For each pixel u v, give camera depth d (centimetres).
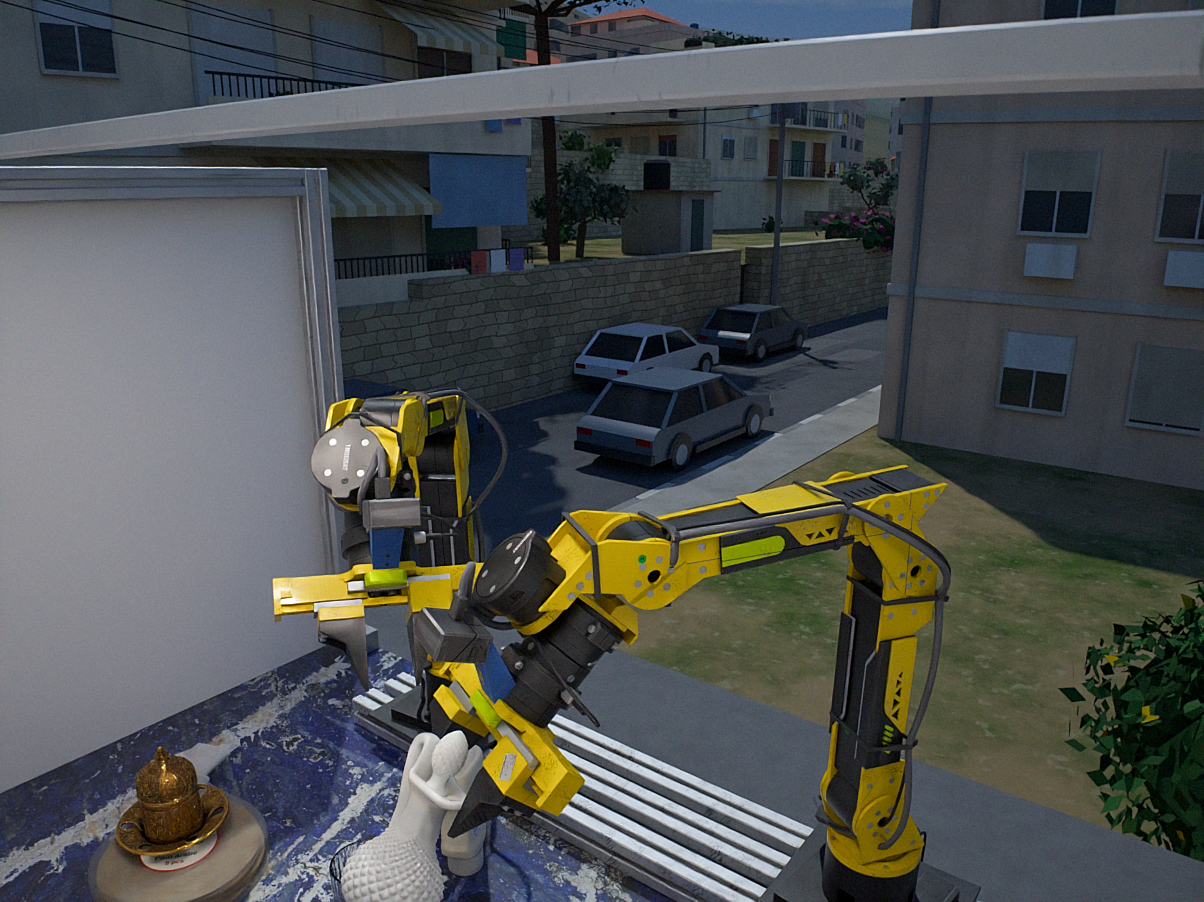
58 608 114.2
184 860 96.3
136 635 123.6
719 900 92.6
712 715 269.4
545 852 104.1
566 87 34.2
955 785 236.4
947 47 25.6
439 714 71.3
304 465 141.6
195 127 50.7
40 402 108.2
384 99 40.5
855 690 82.1
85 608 117.1
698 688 284.1
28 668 112.3
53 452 110.5
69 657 116.4
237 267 126.3
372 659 147.1
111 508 117.8
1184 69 22.2
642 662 299.8
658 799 107.5
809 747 253.6
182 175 113.6
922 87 27.0
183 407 123.6
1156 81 23.8
